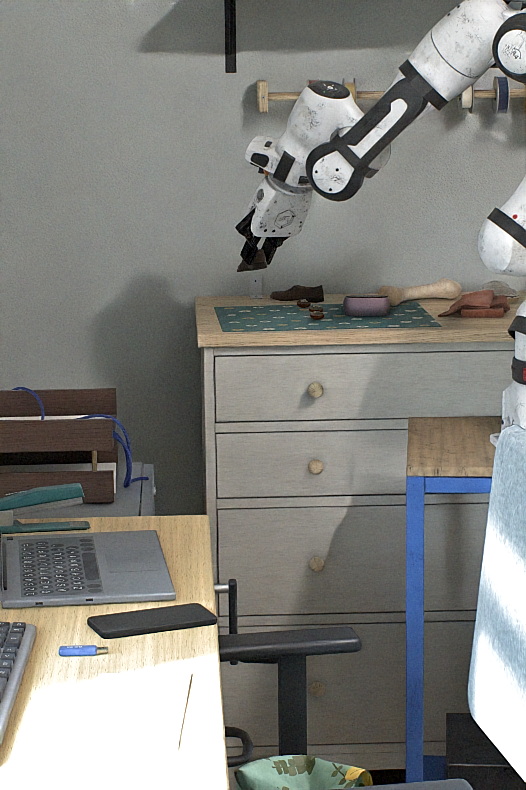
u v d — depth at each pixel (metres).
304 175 3.425
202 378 3.911
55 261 4.083
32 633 2.431
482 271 4.126
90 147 4.041
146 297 4.106
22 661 2.328
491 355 3.688
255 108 4.041
